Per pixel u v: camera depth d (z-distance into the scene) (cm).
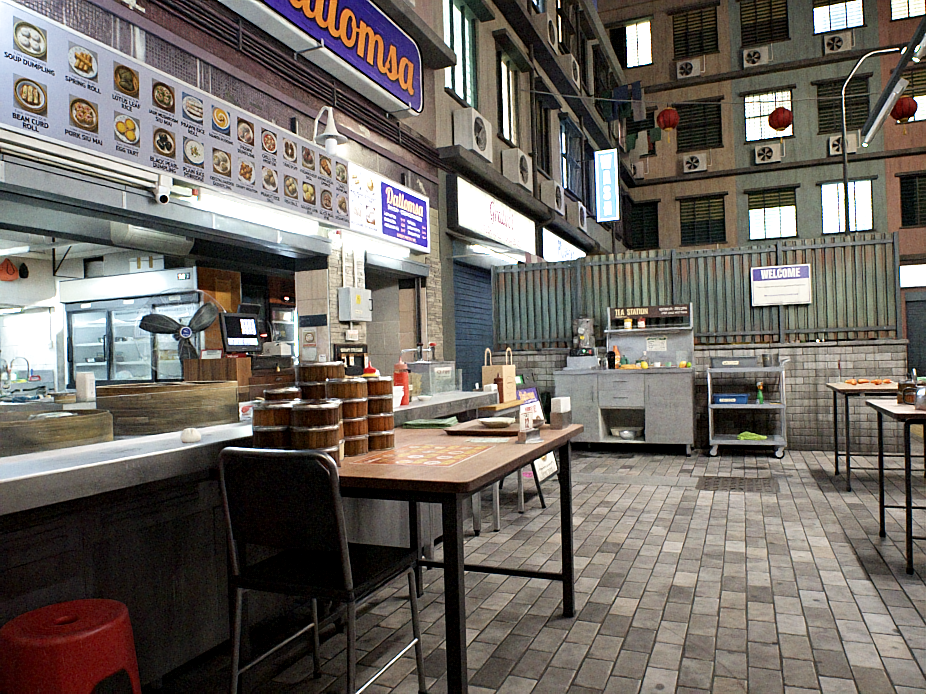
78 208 384.0
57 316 800.6
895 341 632.0
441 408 318.5
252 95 503.4
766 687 204.2
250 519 176.4
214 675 223.5
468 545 371.4
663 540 369.2
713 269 710.5
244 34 492.7
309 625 215.9
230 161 460.2
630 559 337.4
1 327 839.1
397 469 175.5
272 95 521.5
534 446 211.5
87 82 357.9
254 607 245.7
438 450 208.1
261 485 172.3
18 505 131.0
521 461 193.5
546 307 780.7
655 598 282.6
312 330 597.9
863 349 644.7
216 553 228.4
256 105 507.4
